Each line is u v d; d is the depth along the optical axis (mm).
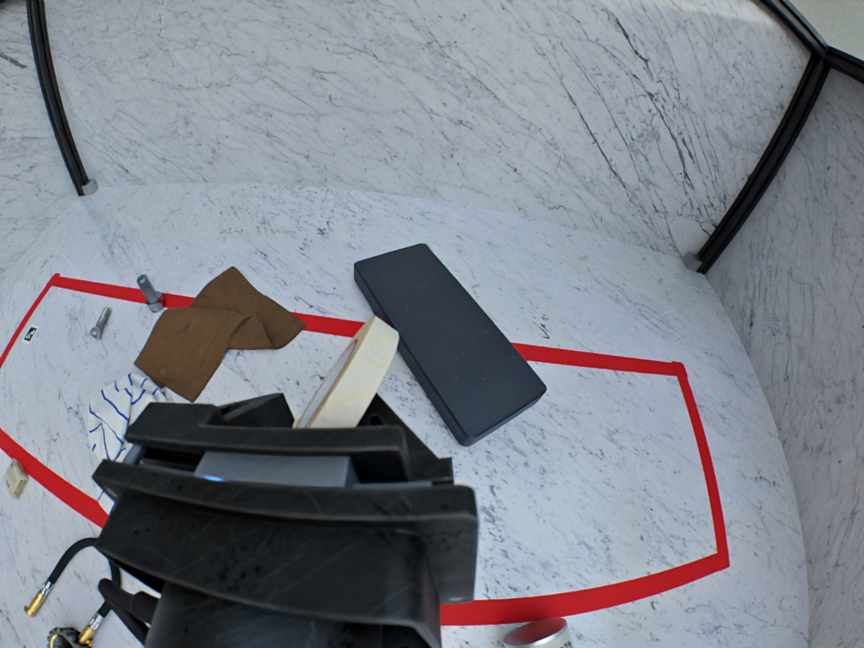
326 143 599
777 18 221
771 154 445
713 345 557
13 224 365
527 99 510
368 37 433
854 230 269
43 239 465
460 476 350
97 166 565
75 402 290
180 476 58
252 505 53
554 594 269
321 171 650
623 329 538
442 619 246
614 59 419
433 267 499
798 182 398
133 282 440
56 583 135
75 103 402
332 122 563
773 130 413
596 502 342
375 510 54
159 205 585
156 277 456
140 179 624
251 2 354
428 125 567
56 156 454
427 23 413
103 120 468
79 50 299
